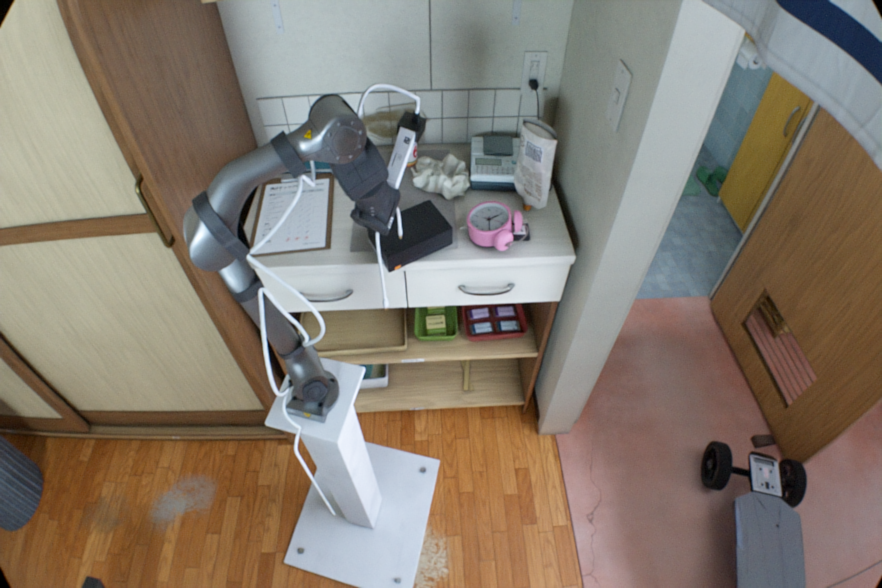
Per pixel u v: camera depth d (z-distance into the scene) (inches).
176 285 43.84
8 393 55.64
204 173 40.98
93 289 43.51
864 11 11.15
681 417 69.22
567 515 60.48
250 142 52.53
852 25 11.89
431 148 55.40
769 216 65.07
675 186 35.24
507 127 54.77
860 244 48.77
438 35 46.90
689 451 65.70
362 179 24.80
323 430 35.51
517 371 70.62
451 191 49.38
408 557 56.86
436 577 55.82
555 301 50.47
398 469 64.06
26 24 24.48
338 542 57.89
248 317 50.90
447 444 66.90
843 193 50.81
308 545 57.57
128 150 32.42
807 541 56.32
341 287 45.99
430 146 55.67
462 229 46.20
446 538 58.81
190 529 58.66
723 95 108.05
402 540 58.16
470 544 58.32
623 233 38.72
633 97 33.19
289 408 35.46
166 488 62.04
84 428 62.57
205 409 62.18
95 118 30.49
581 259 46.77
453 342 59.08
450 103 52.20
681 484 62.64
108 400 59.79
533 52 48.26
